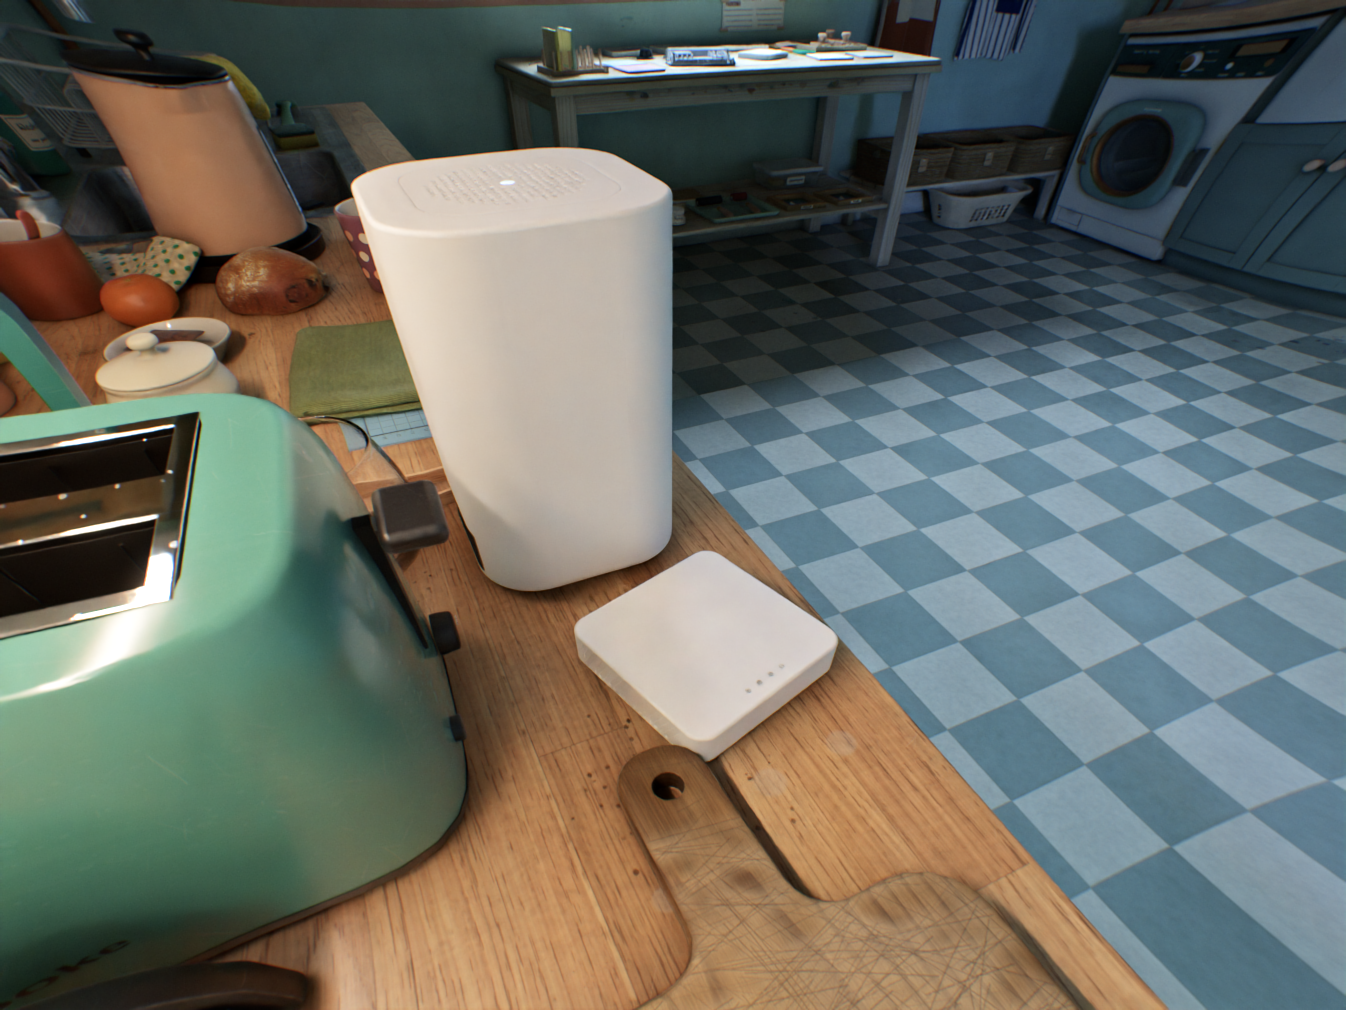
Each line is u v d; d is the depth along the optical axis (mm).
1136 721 1295
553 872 296
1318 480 1865
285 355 658
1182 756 1238
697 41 2678
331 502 238
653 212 275
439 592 422
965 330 2568
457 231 250
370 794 241
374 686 224
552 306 282
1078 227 3364
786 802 320
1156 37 2856
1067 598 1541
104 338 691
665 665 345
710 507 483
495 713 357
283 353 661
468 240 252
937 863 297
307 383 577
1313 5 2522
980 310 2702
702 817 298
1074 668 1394
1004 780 1209
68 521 204
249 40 2190
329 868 255
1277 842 1135
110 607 178
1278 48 2599
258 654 183
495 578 405
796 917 265
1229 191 2755
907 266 3054
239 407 255
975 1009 244
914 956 254
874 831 308
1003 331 2562
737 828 294
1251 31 2650
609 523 386
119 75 682
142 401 259
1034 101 3459
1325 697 1340
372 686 222
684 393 2234
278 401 594
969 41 3054
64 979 234
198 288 787
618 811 317
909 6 2804
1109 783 1200
